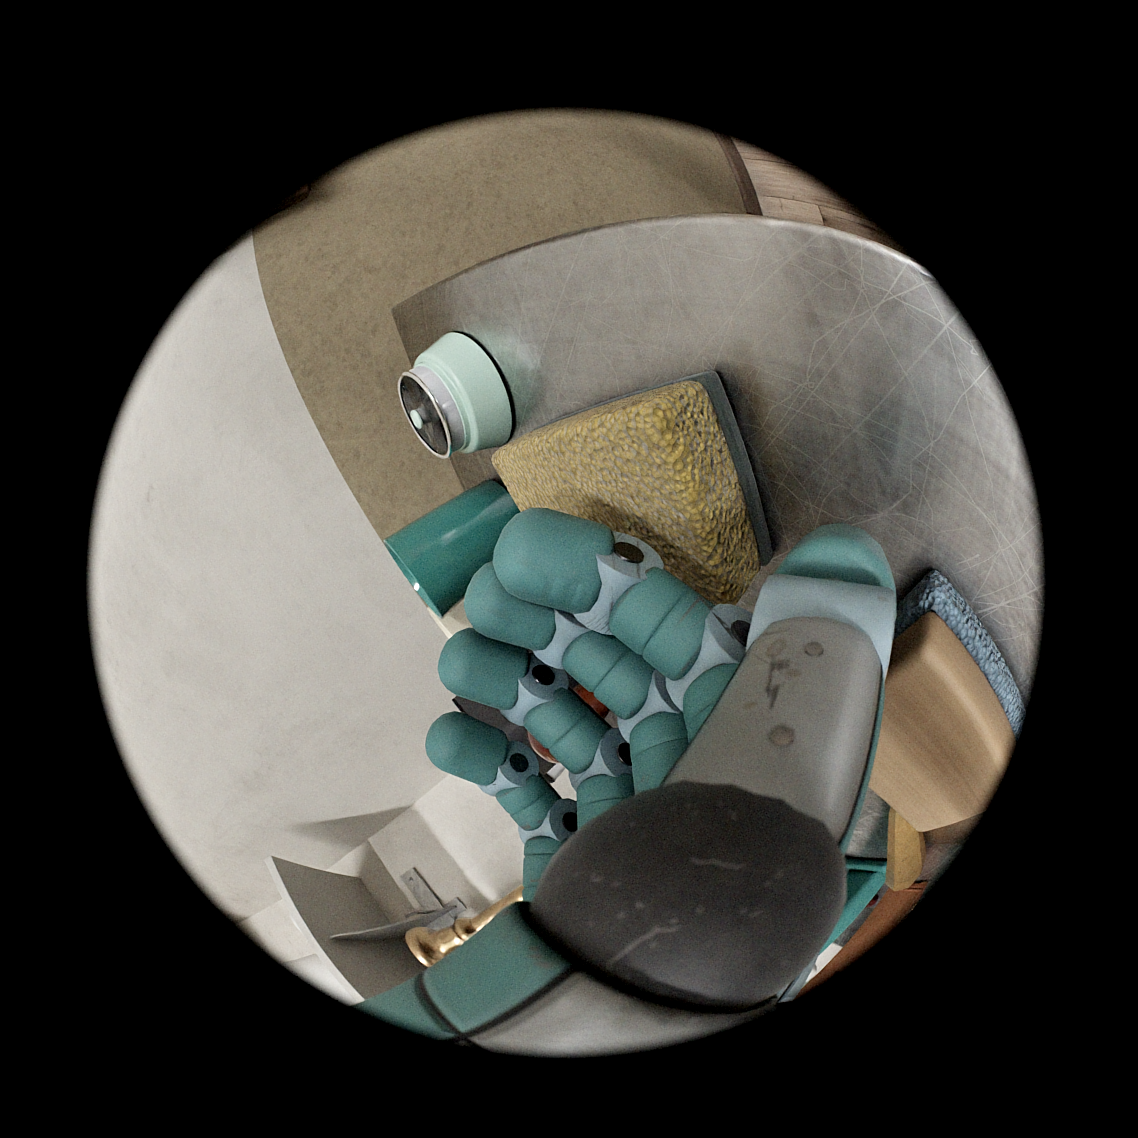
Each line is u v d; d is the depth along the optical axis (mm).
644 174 241
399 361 240
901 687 59
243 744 254
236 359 143
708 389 81
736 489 89
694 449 78
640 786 74
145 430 98
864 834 144
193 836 182
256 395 171
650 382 100
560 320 105
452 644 100
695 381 79
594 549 78
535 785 99
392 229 162
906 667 57
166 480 136
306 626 280
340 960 166
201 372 123
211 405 145
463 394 147
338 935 205
